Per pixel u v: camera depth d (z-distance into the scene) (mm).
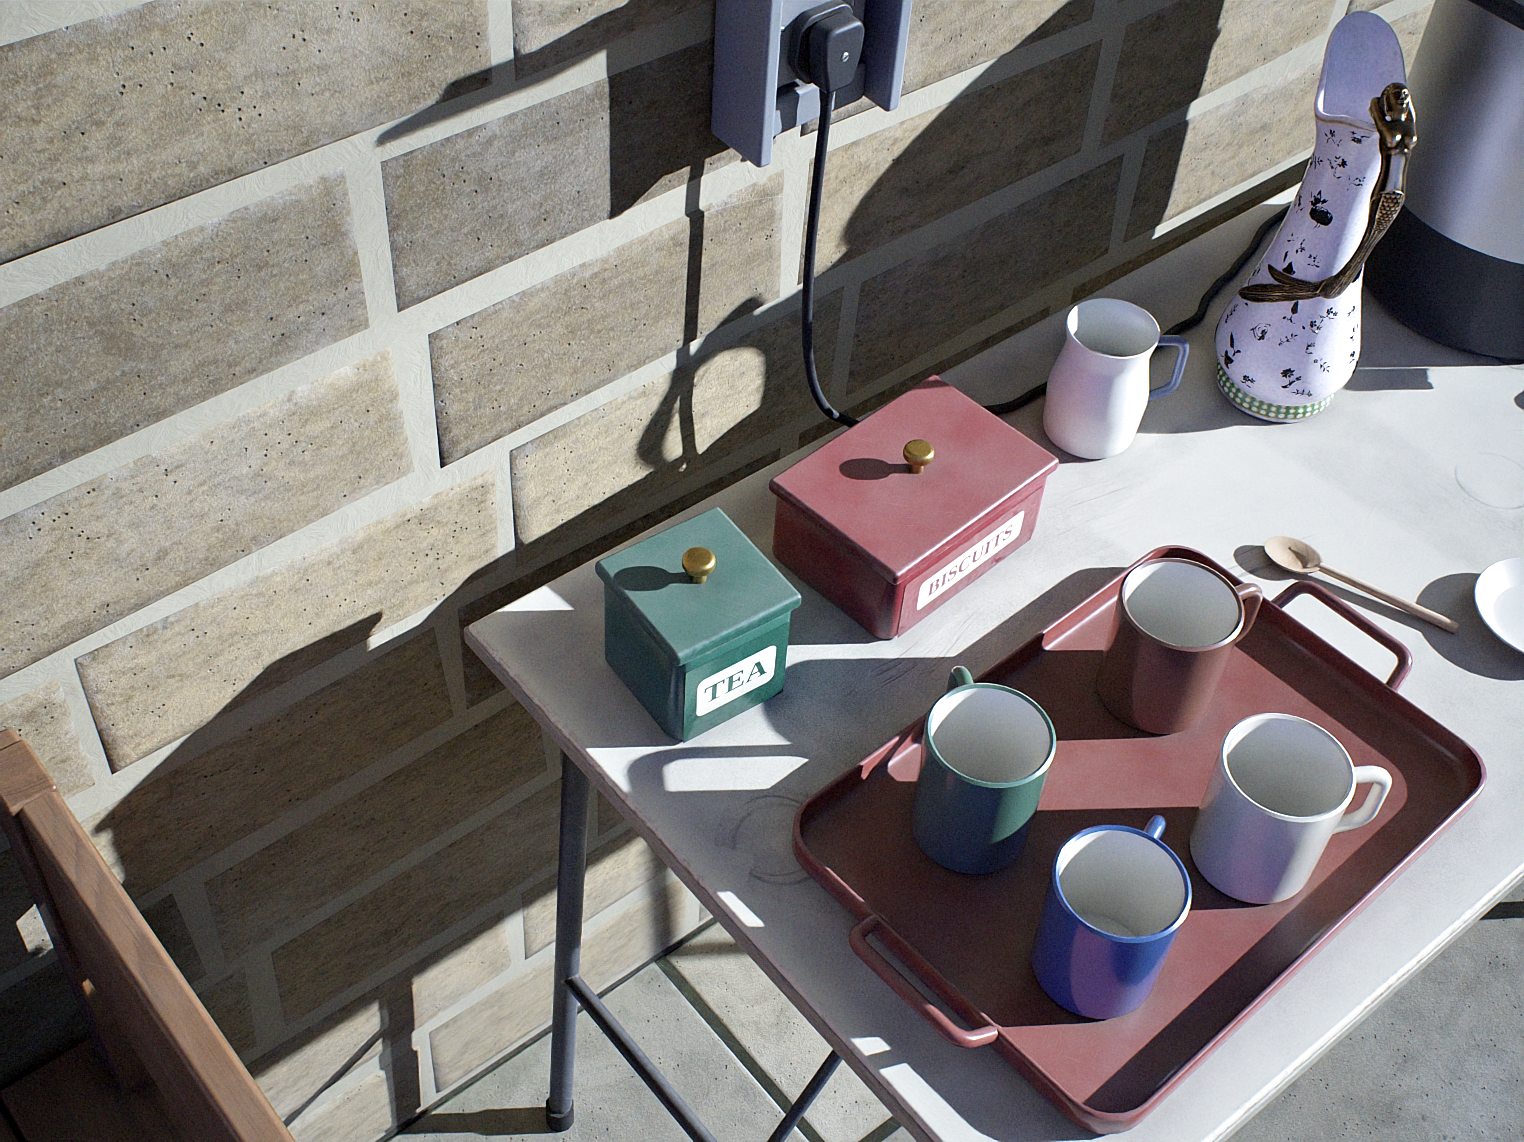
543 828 1639
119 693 1186
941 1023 1069
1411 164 1501
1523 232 1455
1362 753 1259
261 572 1209
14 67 883
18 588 1079
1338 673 1301
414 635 1355
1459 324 1537
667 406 1379
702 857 1181
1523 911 2048
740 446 1476
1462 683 1313
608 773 1221
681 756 1233
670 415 1388
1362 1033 1936
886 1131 1837
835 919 1155
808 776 1228
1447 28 1430
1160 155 1622
